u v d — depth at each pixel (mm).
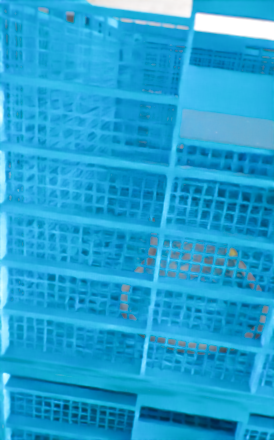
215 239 355
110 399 442
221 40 850
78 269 382
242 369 451
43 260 390
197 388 418
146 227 356
